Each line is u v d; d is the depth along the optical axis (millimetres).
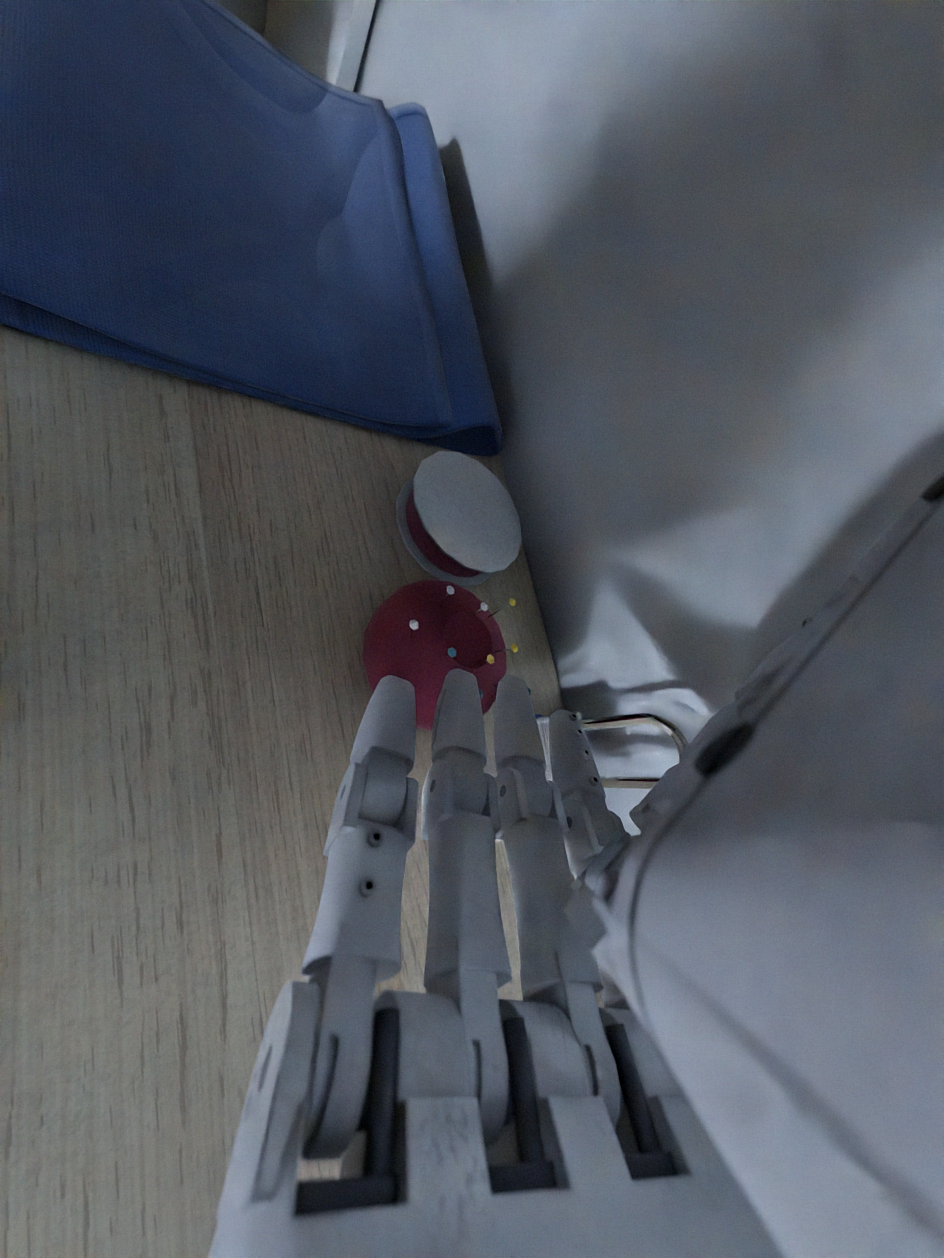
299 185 221
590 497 224
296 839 144
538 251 240
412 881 164
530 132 238
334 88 254
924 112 121
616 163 198
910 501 129
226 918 127
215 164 192
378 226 242
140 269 157
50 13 157
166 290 162
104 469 140
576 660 241
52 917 107
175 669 137
